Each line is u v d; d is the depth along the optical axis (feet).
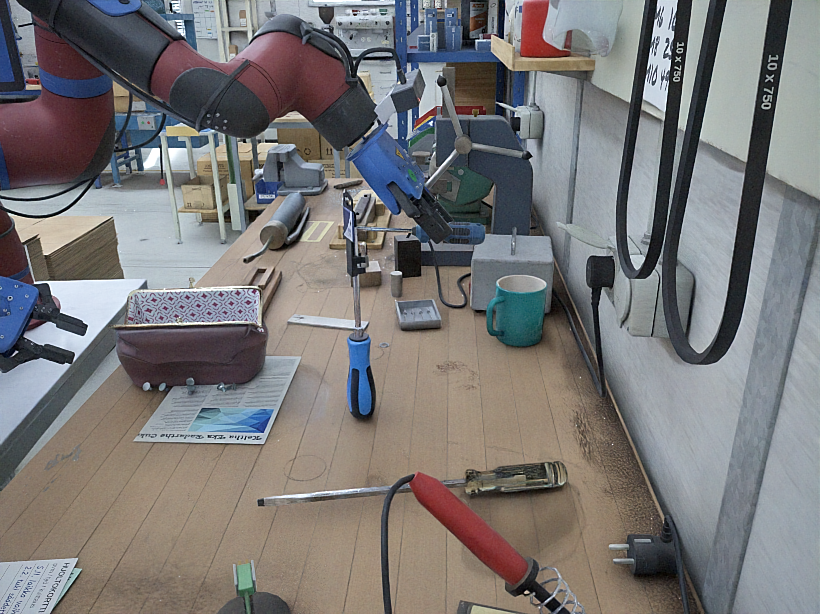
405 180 3.011
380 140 3.006
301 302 4.216
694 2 1.836
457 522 1.721
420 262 4.562
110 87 3.668
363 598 2.079
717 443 2.051
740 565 1.872
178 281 12.683
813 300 1.520
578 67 3.090
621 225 2.043
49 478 2.640
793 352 1.606
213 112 2.616
